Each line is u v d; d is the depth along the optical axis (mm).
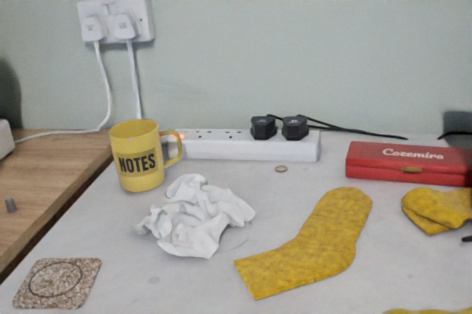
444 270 578
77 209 772
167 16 945
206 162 887
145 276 614
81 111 1082
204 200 687
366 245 637
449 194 701
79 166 911
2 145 951
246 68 962
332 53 914
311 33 905
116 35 918
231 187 801
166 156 922
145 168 790
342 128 919
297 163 858
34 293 585
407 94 919
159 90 1021
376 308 533
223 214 675
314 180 801
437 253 608
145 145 775
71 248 677
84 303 571
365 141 917
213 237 659
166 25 954
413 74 899
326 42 907
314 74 940
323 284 577
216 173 847
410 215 675
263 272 593
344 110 960
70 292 585
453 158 759
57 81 1060
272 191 780
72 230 718
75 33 1000
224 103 1005
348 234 648
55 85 1066
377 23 872
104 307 566
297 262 603
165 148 954
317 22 894
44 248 680
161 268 626
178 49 972
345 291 563
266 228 691
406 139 910
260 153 870
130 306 565
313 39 910
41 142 1032
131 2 911
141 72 1010
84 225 728
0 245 693
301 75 946
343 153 879
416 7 844
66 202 856
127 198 792
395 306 533
